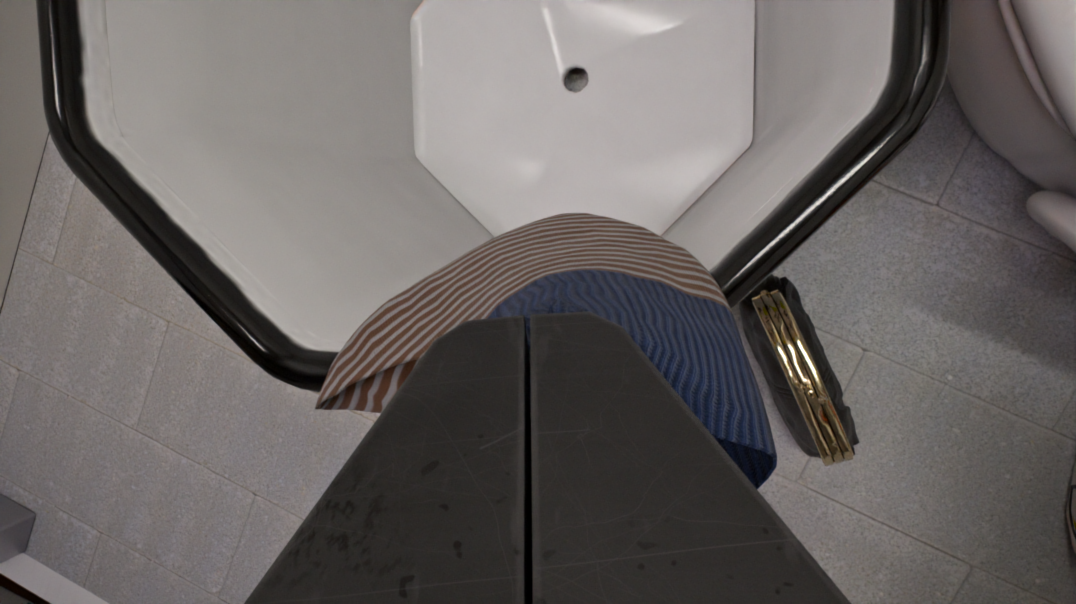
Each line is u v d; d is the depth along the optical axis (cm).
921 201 42.1
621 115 42.3
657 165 42.1
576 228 21.3
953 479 43.3
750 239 19.5
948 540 43.7
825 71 23.2
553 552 8.7
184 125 27.2
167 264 23.2
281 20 32.3
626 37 41.8
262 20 31.1
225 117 29.2
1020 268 41.3
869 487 44.4
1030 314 41.5
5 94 50.0
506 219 44.4
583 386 11.0
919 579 44.3
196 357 53.7
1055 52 21.7
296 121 33.5
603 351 11.7
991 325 42.0
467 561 8.7
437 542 9.0
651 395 10.8
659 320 15.5
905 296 42.8
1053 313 41.2
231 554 54.9
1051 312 41.2
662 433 10.1
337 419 51.7
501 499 9.4
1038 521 42.5
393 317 20.4
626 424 10.3
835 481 44.8
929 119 41.5
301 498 53.0
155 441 55.2
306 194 30.1
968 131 41.2
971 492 43.2
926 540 44.0
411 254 33.1
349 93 37.7
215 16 28.6
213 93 28.6
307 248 27.1
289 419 52.6
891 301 43.0
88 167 23.5
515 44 43.2
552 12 42.6
